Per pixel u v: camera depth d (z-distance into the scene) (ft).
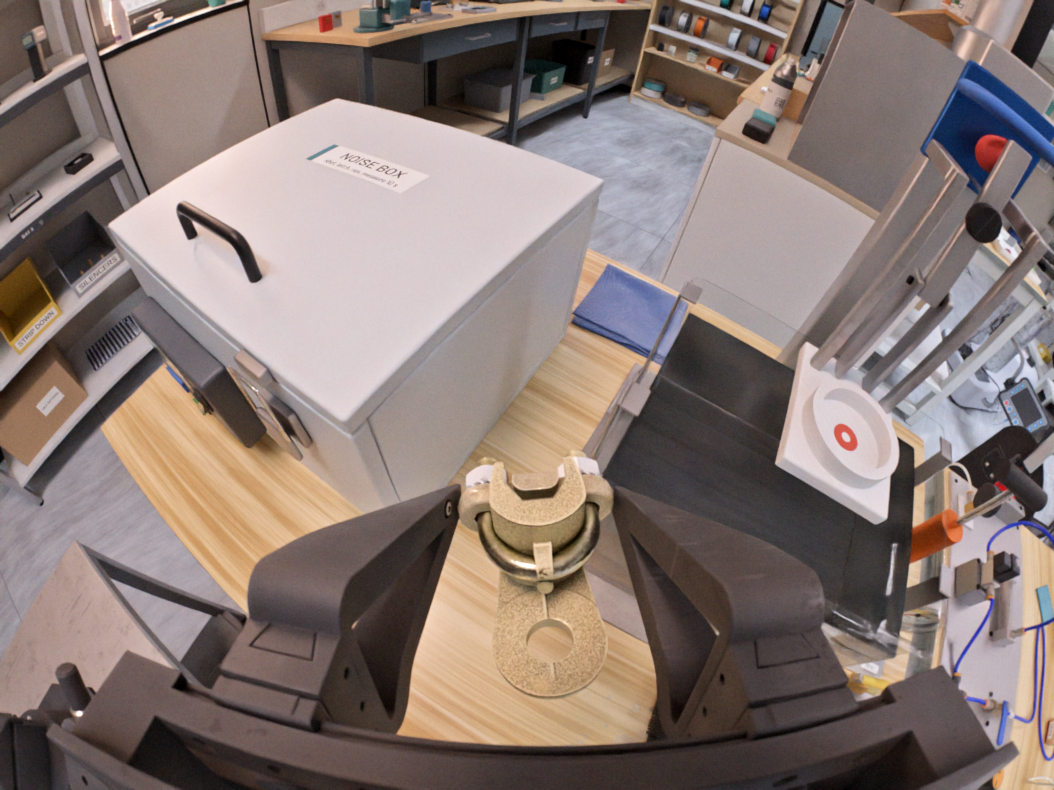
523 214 1.162
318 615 0.211
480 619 1.271
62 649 1.136
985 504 0.949
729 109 10.559
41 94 1.636
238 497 1.361
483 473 0.454
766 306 3.779
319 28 3.865
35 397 2.865
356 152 1.296
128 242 0.965
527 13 5.476
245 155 1.267
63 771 0.686
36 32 1.334
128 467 1.326
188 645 2.887
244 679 0.177
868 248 0.944
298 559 0.237
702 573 0.250
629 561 0.405
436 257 1.017
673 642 0.312
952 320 7.545
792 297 3.563
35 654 1.059
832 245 3.033
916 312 5.642
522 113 7.841
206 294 0.876
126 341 3.988
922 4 4.425
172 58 3.310
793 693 0.175
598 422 1.734
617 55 11.039
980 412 5.950
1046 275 12.814
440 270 0.992
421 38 4.352
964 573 1.336
